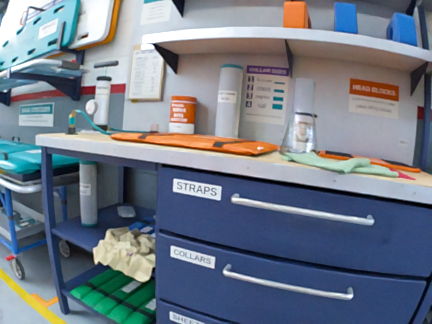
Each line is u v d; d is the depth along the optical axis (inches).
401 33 29.14
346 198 23.89
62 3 54.81
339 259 24.77
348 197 23.81
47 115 71.59
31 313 42.22
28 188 42.50
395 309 22.77
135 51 55.57
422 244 21.23
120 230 41.98
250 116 49.53
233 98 45.72
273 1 44.45
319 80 44.06
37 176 45.91
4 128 84.86
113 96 61.37
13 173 40.37
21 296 46.22
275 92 47.23
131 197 63.06
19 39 63.96
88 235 42.30
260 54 47.13
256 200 27.17
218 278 29.97
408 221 21.70
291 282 26.90
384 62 36.55
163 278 32.86
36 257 64.29
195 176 29.24
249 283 28.66
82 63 63.58
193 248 30.58
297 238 26.13
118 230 41.73
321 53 40.55
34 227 60.82
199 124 53.39
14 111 80.42
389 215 22.43
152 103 56.64
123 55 58.97
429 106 36.29
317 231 25.30
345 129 43.66
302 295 26.62
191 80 52.74
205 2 49.22
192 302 31.82
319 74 43.89
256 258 28.02
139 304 44.07
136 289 48.48
